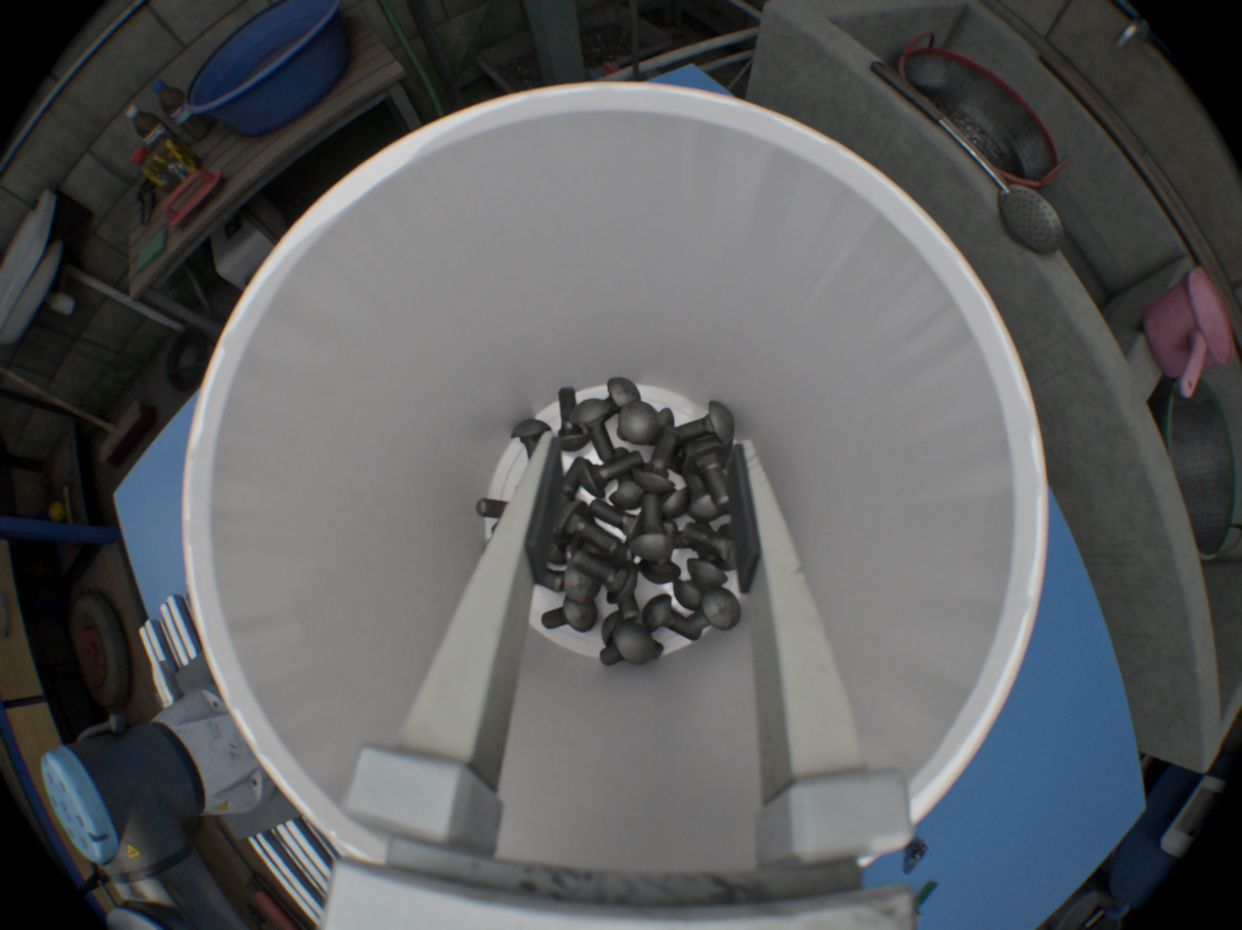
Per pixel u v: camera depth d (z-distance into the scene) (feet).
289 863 1.057
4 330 1.738
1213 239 1.222
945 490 0.506
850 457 0.744
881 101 1.616
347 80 2.510
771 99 2.225
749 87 2.295
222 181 2.440
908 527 0.582
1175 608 1.247
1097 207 1.922
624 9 3.671
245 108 2.100
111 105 1.797
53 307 2.278
